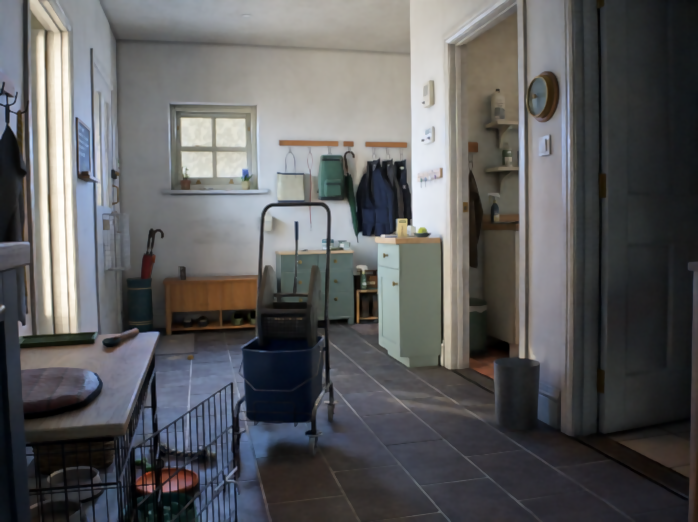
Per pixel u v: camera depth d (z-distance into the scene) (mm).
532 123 2822
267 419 2463
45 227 3302
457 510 1910
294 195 5738
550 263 2712
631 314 2584
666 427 2630
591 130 2500
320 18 4977
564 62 2523
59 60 3306
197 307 5288
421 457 2368
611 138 2491
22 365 1259
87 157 3848
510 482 2113
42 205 3294
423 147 4206
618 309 2541
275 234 5818
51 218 3348
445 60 3752
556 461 2291
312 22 5072
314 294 2687
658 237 2601
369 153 6000
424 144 4133
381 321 4239
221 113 5803
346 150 5944
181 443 2554
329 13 4861
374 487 2097
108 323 4616
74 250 3391
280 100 5769
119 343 1504
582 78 2493
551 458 2323
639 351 2609
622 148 2513
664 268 2637
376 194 5885
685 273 2666
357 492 2059
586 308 2532
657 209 2593
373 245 6053
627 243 2544
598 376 2570
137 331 1614
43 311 3320
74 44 3508
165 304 5212
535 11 2757
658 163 2601
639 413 2610
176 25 5062
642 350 2615
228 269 5728
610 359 2539
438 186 3963
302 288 5529
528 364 2802
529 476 2160
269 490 2084
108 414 919
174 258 5606
